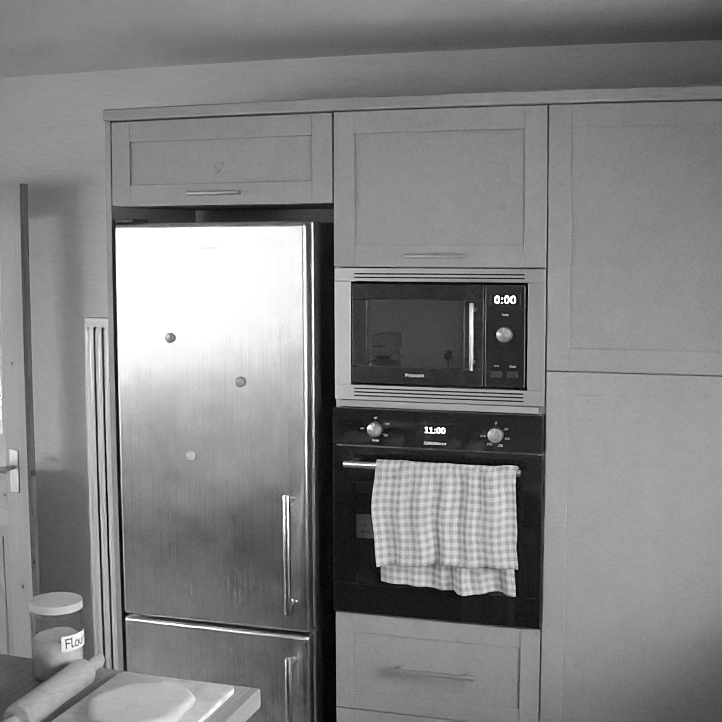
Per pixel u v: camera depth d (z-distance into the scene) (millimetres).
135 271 3416
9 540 4152
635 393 3077
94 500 4207
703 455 3046
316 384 3369
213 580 3434
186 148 3407
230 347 3347
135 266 3415
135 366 3445
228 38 3508
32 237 4289
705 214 2988
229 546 3407
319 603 3444
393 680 3367
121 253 3425
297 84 3926
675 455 3068
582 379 3116
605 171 3055
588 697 3198
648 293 3051
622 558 3135
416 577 3248
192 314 3373
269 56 3864
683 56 3544
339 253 3288
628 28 3338
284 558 3292
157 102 4087
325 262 3417
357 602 3346
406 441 3257
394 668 3313
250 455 3360
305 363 3286
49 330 4303
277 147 3322
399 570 3262
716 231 2984
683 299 3025
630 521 3120
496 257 3155
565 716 3223
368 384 3312
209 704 2230
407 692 3357
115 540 3592
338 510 3337
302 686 3379
